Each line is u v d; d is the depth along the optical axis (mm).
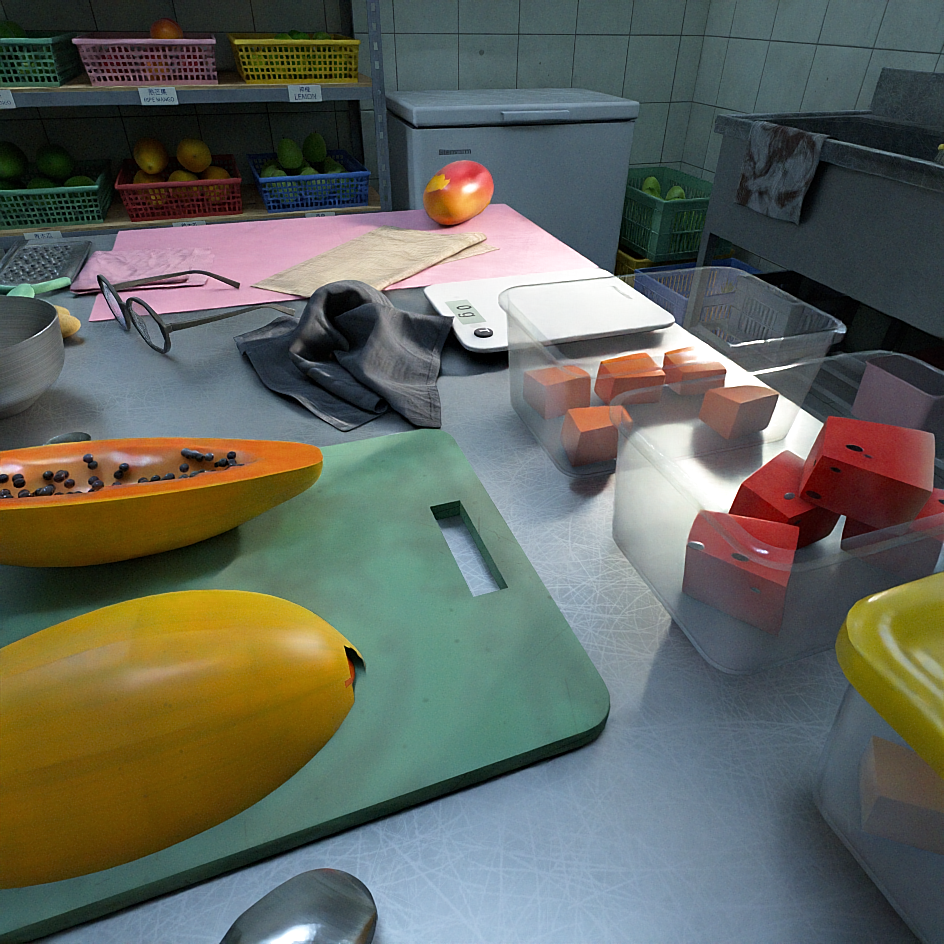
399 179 2429
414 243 864
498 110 2173
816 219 1750
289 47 1976
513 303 662
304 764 265
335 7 2357
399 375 551
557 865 247
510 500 428
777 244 1895
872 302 1637
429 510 400
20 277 733
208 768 239
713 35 2799
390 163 2518
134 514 315
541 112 2191
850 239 1663
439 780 262
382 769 264
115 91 1882
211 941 225
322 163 2495
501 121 2197
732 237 2064
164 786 232
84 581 346
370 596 341
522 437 491
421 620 328
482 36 2566
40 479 362
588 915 234
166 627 258
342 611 332
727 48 2737
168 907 234
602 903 237
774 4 2473
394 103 2295
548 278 724
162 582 347
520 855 250
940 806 239
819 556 390
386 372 546
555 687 298
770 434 500
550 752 279
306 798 254
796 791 272
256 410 516
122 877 230
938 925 233
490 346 578
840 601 360
